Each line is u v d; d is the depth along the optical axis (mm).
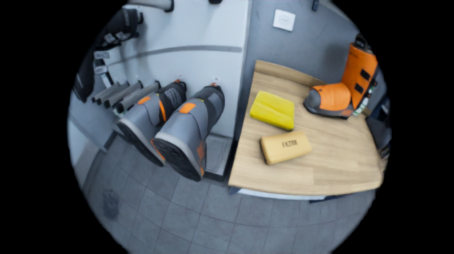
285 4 226
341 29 191
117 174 806
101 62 405
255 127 285
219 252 519
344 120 334
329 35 249
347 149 244
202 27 290
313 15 215
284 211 750
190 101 318
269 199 833
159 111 347
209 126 346
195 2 209
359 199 613
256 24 340
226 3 209
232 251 530
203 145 343
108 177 746
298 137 229
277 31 339
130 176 836
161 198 773
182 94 462
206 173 743
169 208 728
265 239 595
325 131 288
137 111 275
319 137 272
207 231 643
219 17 254
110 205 552
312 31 276
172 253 447
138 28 275
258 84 421
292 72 442
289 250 484
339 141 264
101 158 861
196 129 277
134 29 219
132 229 488
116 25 135
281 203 802
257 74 481
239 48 334
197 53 379
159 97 353
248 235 630
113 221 448
